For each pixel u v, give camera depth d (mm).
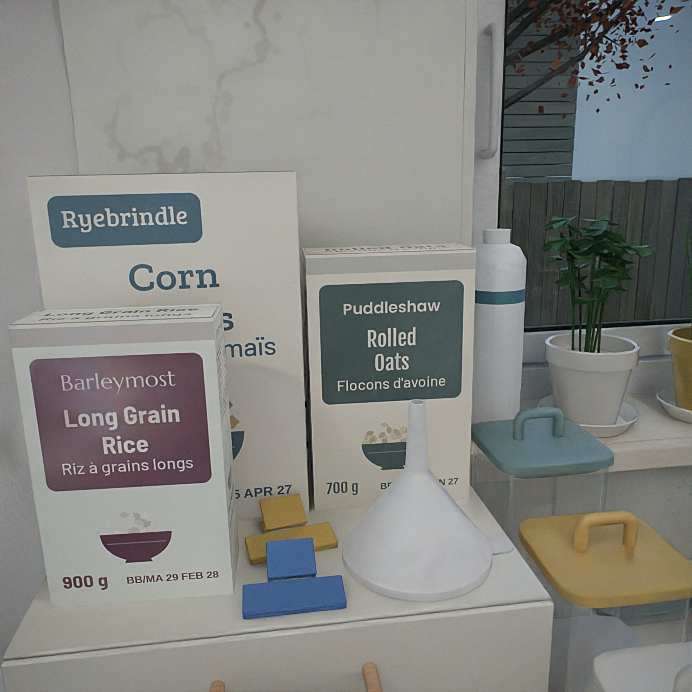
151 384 408
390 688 431
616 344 773
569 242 716
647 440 720
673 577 454
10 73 557
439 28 585
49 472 416
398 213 620
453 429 557
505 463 557
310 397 539
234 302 504
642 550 488
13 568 666
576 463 555
